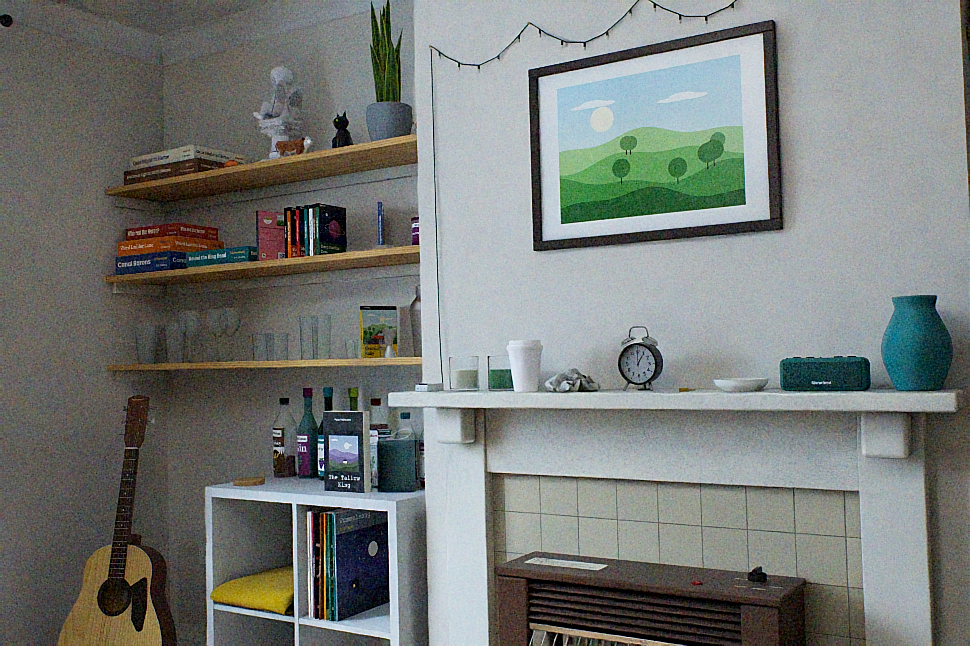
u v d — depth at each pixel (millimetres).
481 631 2532
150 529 3707
